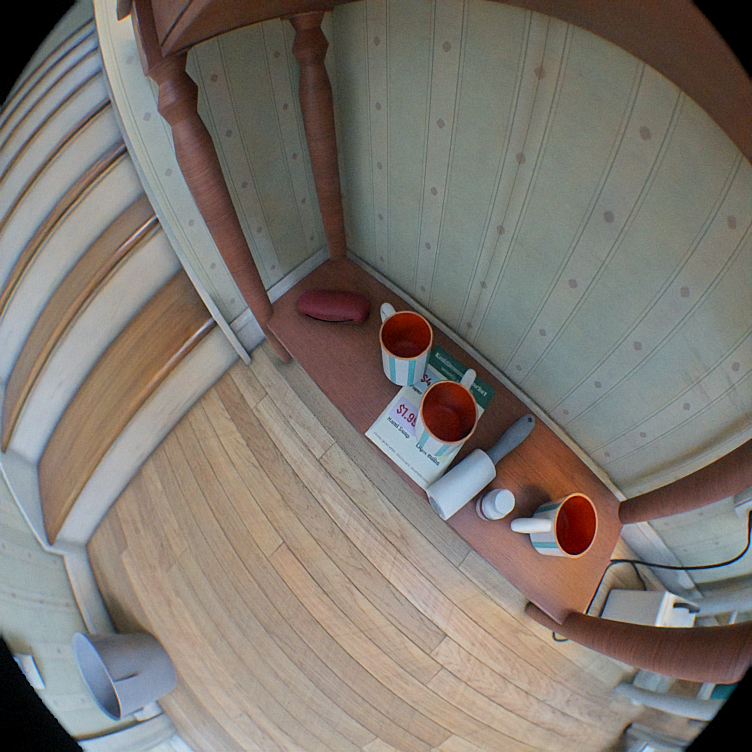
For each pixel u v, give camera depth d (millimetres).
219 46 223
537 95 197
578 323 352
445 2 165
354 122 416
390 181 465
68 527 358
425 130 340
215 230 361
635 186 178
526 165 272
